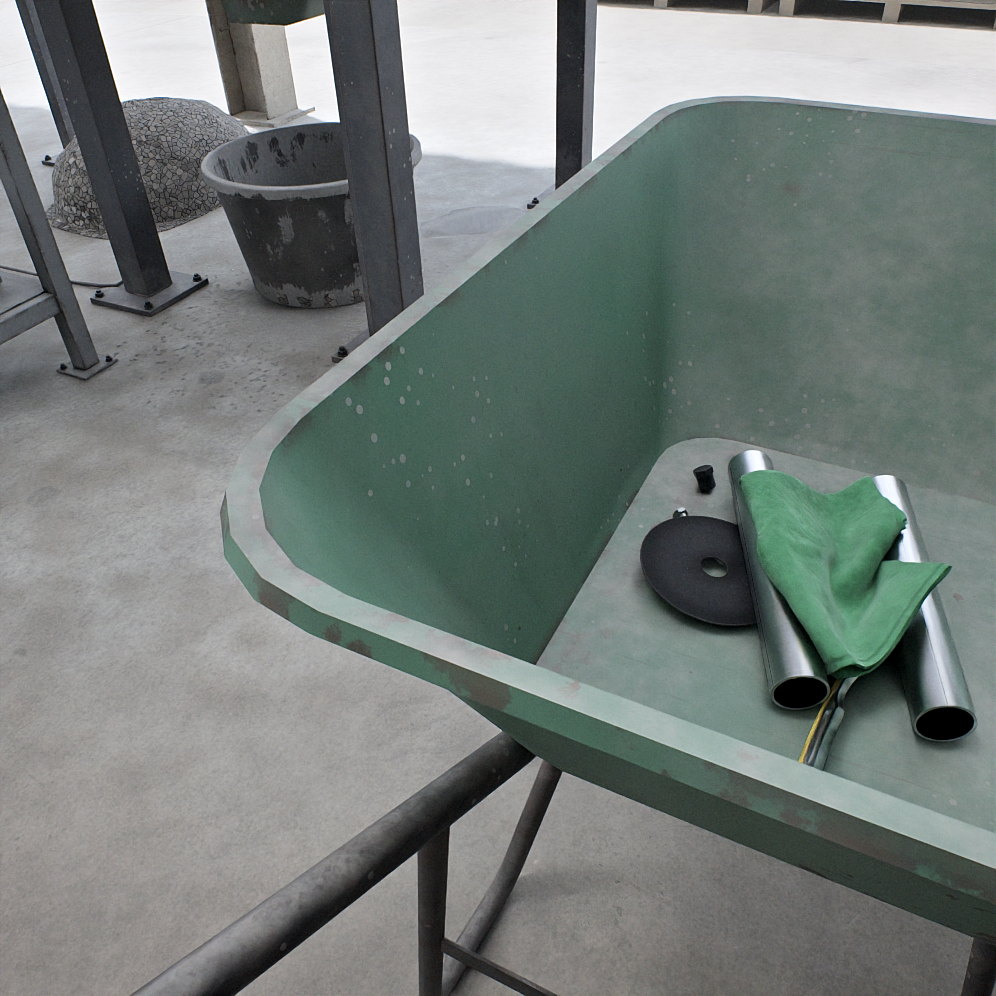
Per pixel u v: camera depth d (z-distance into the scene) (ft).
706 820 1.565
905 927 2.718
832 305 2.802
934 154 2.798
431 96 11.231
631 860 2.937
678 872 2.897
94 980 2.669
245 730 3.415
